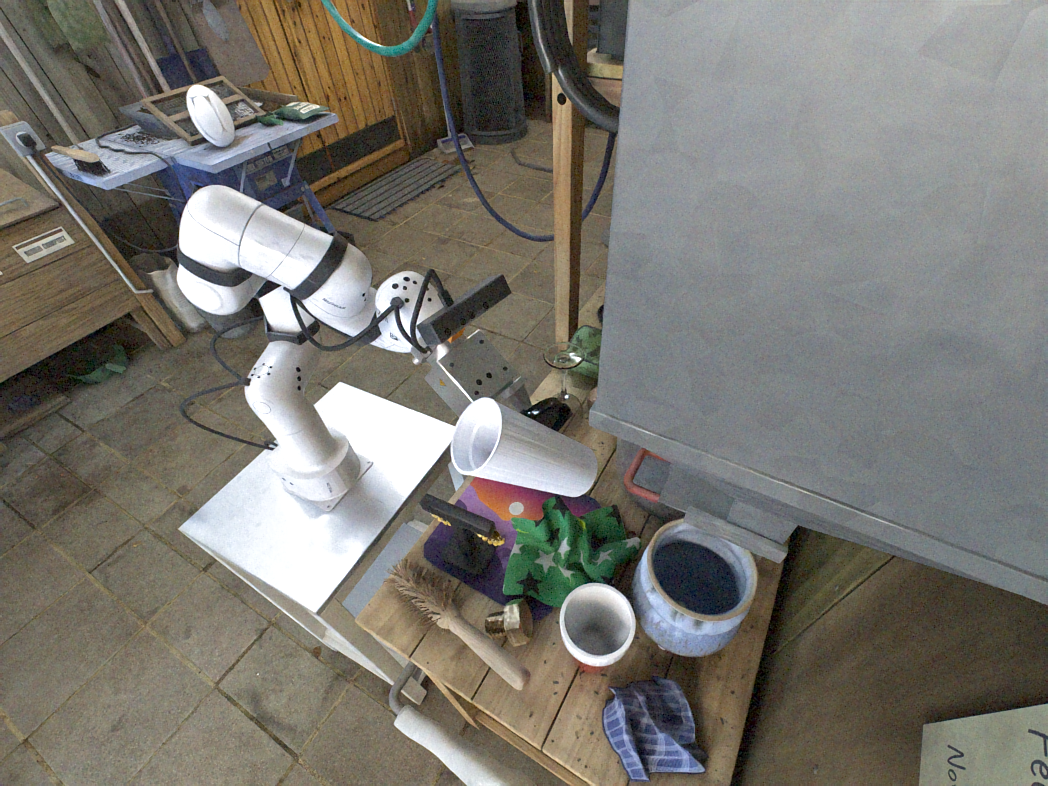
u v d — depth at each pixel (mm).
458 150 1165
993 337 121
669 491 392
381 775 1228
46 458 1983
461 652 614
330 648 1440
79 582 1615
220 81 2116
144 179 2485
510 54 3812
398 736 1284
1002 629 236
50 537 1733
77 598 1575
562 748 542
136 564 1649
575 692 579
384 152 3753
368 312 639
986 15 87
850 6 95
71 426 2100
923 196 109
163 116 1927
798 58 104
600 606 571
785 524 334
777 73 108
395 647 621
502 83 3960
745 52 108
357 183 3660
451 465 1066
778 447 182
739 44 107
